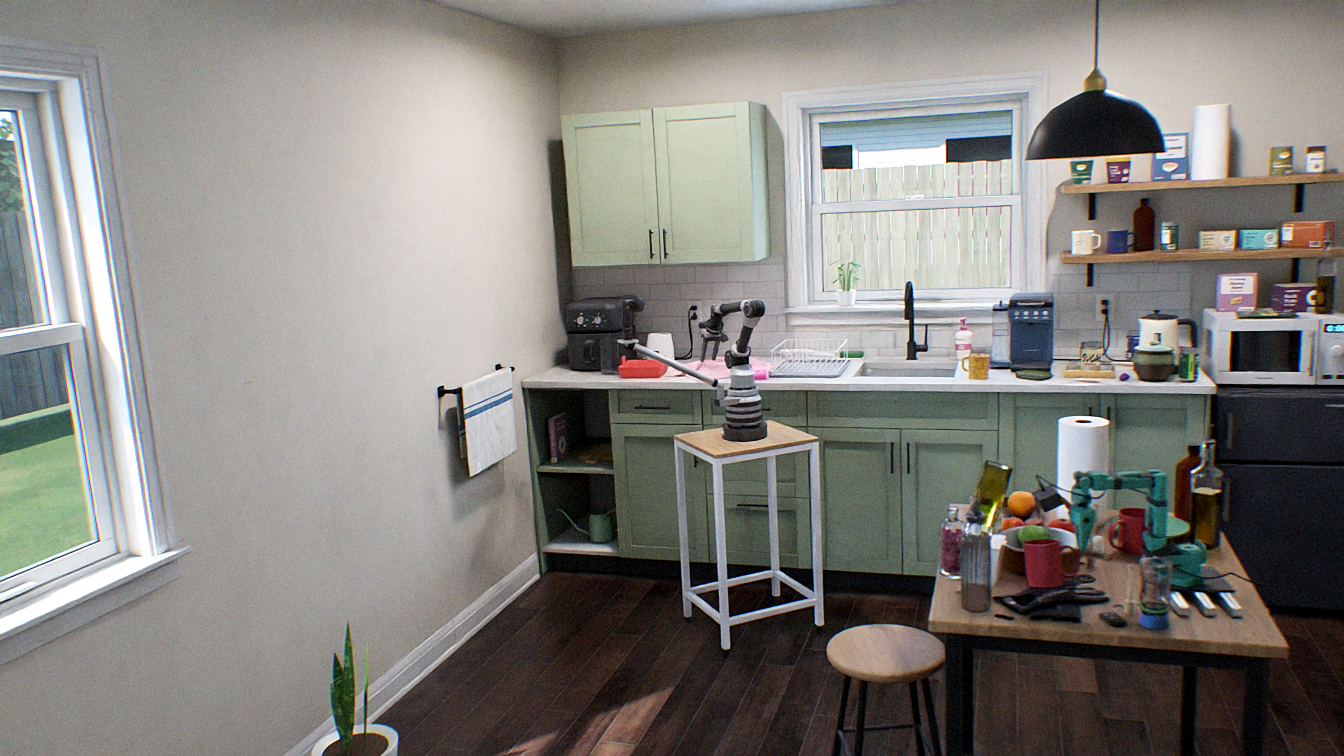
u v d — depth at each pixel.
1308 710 3.265
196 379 2.769
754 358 4.863
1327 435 3.768
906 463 4.181
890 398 4.151
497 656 3.950
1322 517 3.824
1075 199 4.385
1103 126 2.251
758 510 4.416
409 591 3.757
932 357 4.643
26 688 2.294
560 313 5.006
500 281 4.416
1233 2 4.080
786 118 4.662
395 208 3.660
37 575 2.402
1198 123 4.009
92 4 2.450
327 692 3.308
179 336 2.711
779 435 3.956
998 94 4.458
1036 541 2.434
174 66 2.691
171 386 2.686
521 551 4.618
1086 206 4.377
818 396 4.237
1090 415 3.901
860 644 2.858
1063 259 4.209
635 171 4.597
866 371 4.611
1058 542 2.370
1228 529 3.928
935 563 4.224
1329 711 3.252
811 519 4.345
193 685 2.764
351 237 3.417
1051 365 4.310
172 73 2.685
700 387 4.354
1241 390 3.891
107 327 2.526
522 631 4.164
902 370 4.576
